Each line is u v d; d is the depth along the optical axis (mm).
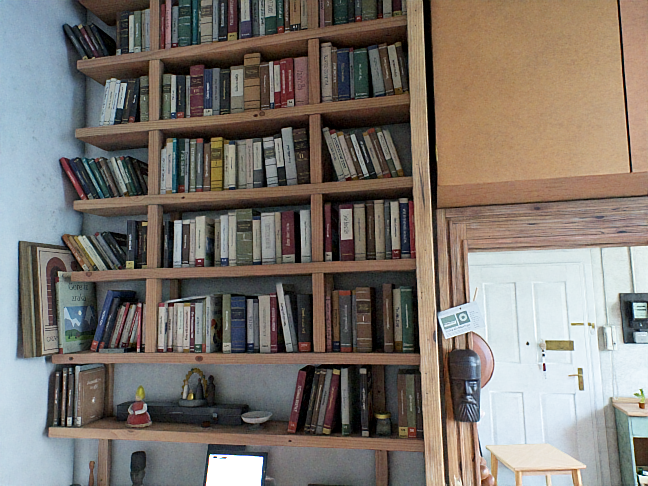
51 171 2070
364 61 1827
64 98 2164
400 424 1676
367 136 1803
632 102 1341
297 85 1881
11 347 1845
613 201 1741
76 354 1949
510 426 4801
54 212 2075
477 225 1841
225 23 1971
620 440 4543
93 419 2009
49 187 2055
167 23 2028
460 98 1442
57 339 1952
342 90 1833
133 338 1985
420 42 1381
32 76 2000
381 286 1916
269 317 1810
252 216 1874
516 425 4791
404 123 1959
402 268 1707
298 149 1857
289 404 1949
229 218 1887
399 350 1716
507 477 4762
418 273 1320
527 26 1421
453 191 1569
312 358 1745
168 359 1863
